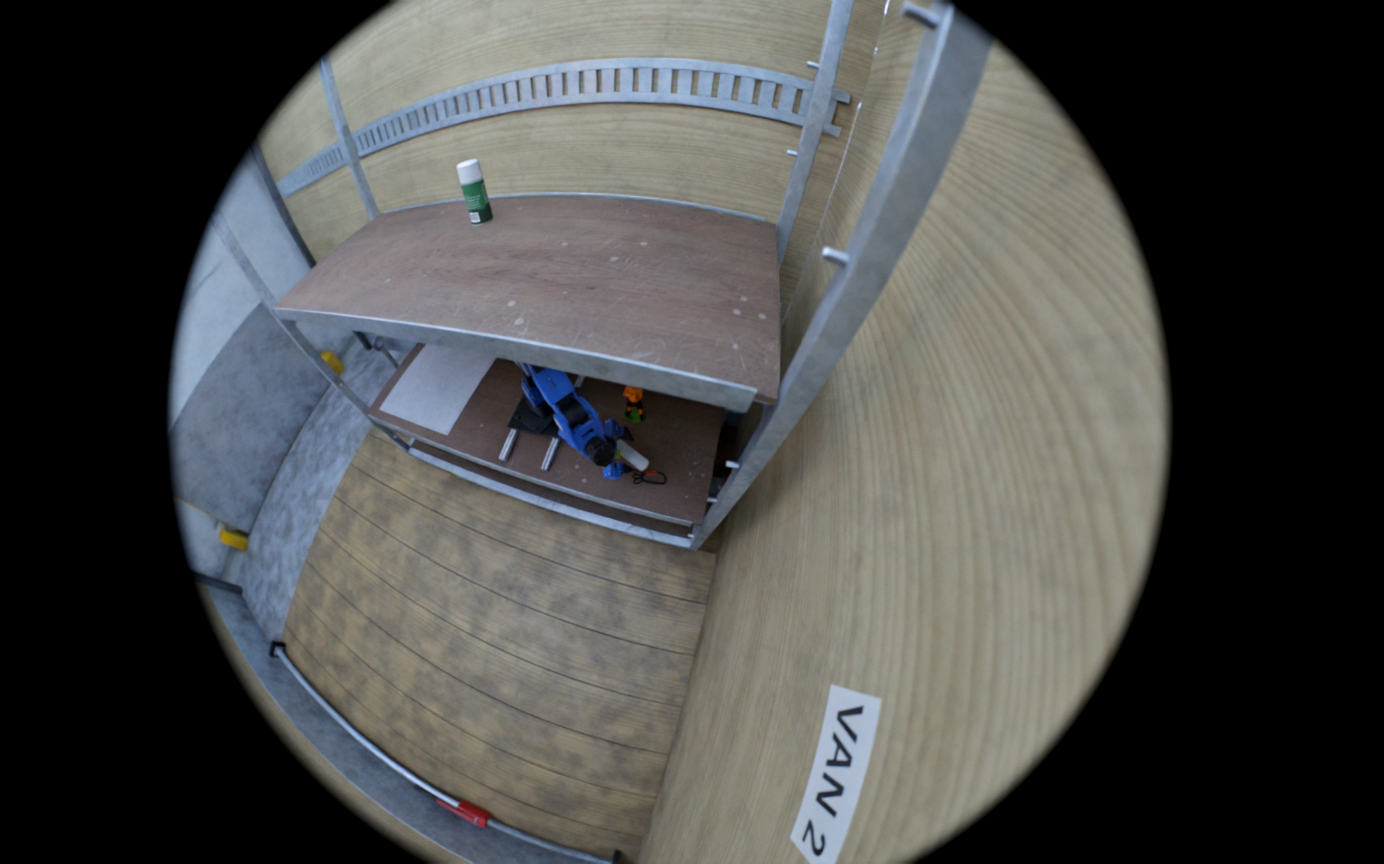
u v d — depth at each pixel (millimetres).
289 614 818
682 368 384
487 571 1214
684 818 432
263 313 987
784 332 1041
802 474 609
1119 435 65
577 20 387
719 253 548
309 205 831
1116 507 60
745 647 609
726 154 670
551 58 478
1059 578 86
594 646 1100
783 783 242
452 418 999
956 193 215
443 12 290
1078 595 69
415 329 410
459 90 525
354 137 583
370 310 435
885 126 357
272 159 515
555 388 685
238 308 846
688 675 1058
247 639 521
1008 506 146
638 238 562
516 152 730
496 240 558
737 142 635
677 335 415
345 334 1947
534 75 514
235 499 886
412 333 421
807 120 423
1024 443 142
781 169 667
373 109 513
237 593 707
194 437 564
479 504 1377
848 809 133
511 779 712
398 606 1044
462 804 554
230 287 732
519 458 943
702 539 1007
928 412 268
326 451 1418
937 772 92
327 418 1565
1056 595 84
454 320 416
